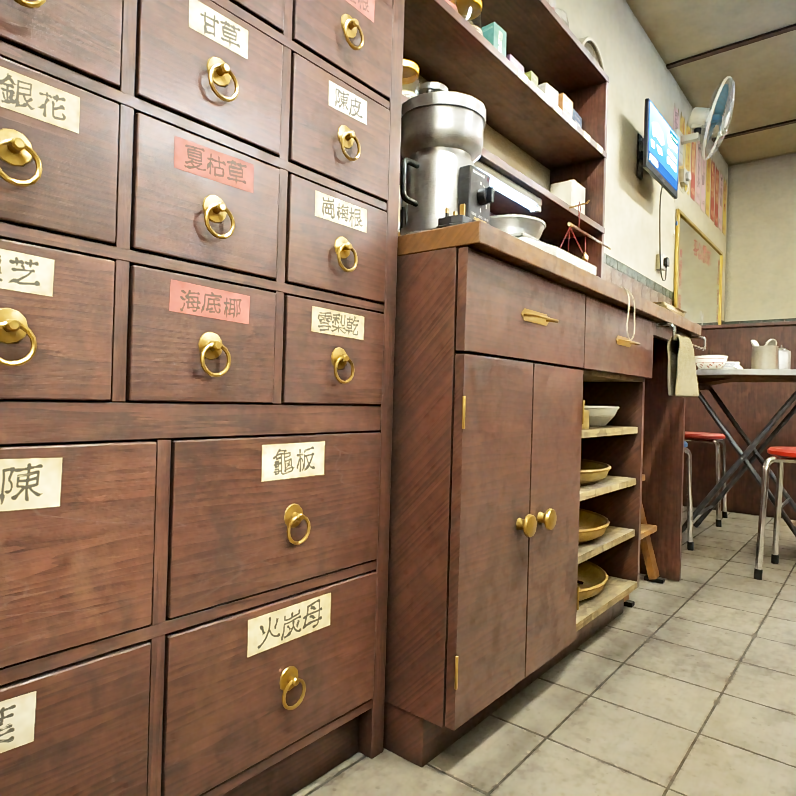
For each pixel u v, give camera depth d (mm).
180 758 693
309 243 831
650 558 1967
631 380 1570
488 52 1548
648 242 3309
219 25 712
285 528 808
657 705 1162
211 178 708
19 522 558
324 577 871
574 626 1256
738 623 1616
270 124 774
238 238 740
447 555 916
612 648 1427
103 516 618
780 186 4697
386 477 974
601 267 2183
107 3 610
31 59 560
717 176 4601
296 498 822
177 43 671
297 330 817
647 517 2058
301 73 813
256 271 762
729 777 942
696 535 2706
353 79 896
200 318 701
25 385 559
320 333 851
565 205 1922
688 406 3489
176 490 682
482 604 961
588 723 1089
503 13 1818
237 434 748
